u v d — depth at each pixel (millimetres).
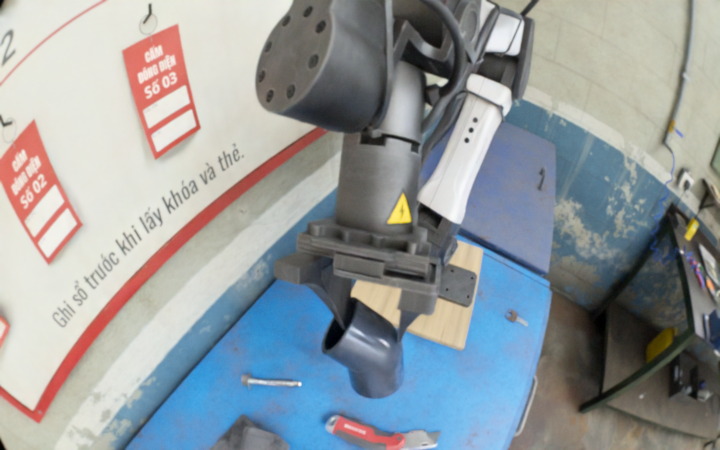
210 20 203
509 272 500
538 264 567
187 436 280
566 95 885
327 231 170
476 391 351
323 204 560
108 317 201
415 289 141
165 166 234
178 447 263
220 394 341
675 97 451
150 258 248
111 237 194
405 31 127
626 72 612
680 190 599
